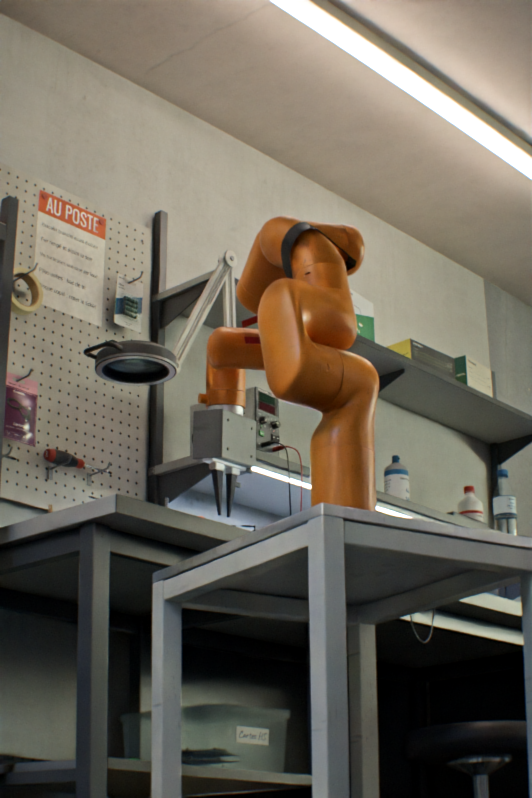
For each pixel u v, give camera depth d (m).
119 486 2.954
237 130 3.563
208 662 3.006
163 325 3.158
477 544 1.802
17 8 3.027
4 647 2.635
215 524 2.267
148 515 2.155
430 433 3.966
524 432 4.097
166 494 3.005
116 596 2.682
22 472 2.756
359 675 2.140
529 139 3.605
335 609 1.641
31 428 2.757
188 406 3.212
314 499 1.962
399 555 1.744
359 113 3.489
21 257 2.894
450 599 2.007
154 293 3.195
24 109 3.030
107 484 2.928
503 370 4.383
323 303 2.036
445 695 3.504
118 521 2.158
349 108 3.466
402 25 3.120
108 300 3.065
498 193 3.890
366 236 3.962
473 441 4.137
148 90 3.374
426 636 3.129
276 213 3.657
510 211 3.993
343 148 3.655
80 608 2.125
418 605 2.050
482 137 3.466
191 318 2.898
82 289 3.010
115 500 2.113
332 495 1.939
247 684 3.083
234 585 2.035
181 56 3.235
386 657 3.390
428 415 3.944
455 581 1.987
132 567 2.451
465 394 3.786
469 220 4.048
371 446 1.985
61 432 2.864
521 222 4.059
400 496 3.554
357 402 1.997
